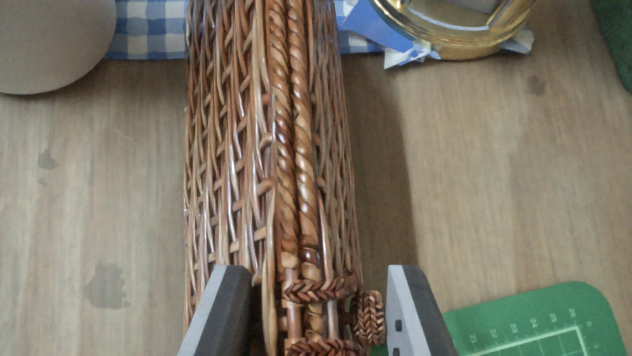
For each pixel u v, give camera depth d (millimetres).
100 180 234
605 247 261
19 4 179
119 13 255
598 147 275
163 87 249
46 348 214
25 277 220
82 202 231
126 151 239
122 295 223
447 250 249
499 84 276
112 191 234
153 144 242
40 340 214
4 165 230
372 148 257
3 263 220
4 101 237
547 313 244
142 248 229
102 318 220
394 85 267
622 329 251
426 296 120
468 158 263
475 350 235
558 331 243
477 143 266
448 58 272
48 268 222
